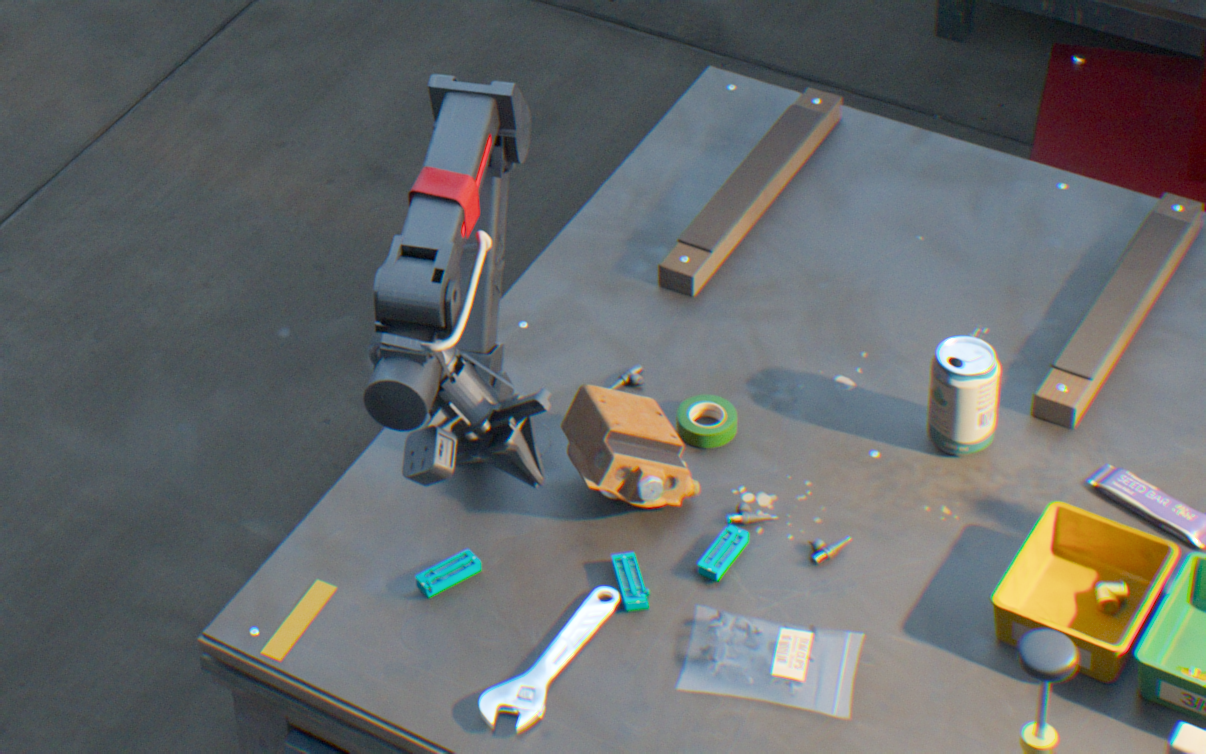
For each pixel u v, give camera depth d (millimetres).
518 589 2655
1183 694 2420
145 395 4320
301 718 2633
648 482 2662
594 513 2728
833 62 4844
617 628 2599
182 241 4634
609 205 3131
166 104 4972
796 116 3171
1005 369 2832
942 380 2685
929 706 2478
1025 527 2646
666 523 2705
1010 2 4746
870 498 2702
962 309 2916
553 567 2674
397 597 2664
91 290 4553
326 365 4329
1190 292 2897
